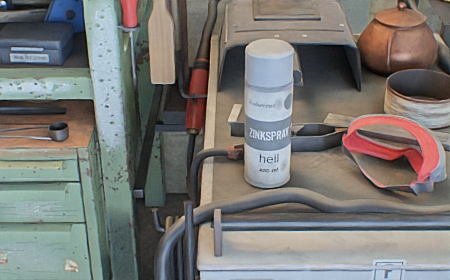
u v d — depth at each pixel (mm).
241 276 917
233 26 1332
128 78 1909
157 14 1310
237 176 1078
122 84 1392
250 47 976
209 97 1311
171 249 969
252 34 1294
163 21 1316
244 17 1370
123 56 1404
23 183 1421
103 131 1436
